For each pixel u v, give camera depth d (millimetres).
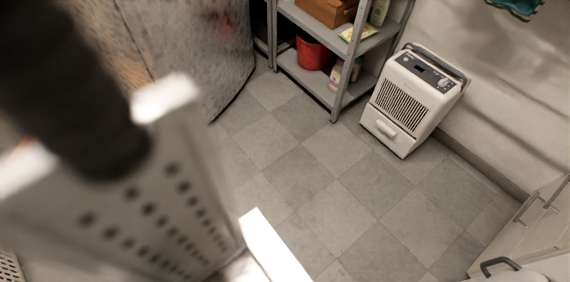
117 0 972
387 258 1349
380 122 1546
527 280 733
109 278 207
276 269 598
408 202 1495
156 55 1172
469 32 1259
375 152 1657
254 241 629
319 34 1439
